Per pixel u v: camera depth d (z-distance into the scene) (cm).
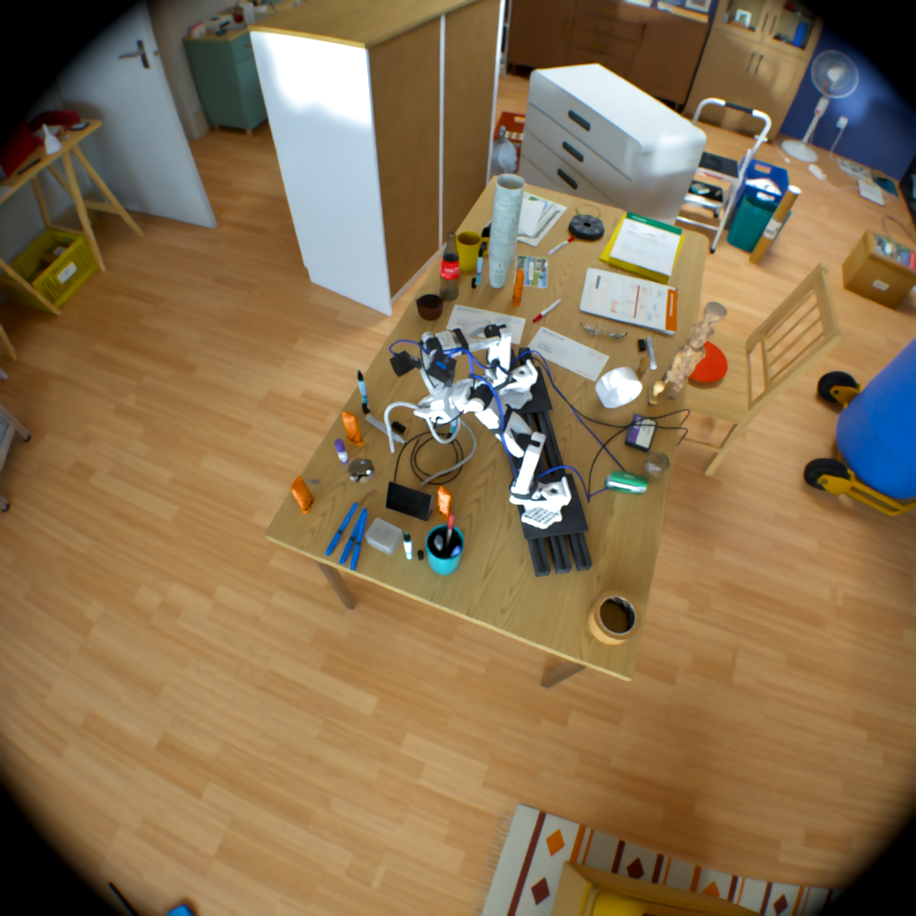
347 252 226.9
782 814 145.1
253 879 130.8
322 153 188.1
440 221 249.7
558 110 213.1
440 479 118.4
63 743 144.0
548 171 238.7
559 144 222.9
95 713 150.2
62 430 204.9
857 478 213.4
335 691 160.3
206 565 179.0
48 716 147.6
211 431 208.4
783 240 304.9
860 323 268.8
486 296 151.3
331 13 161.7
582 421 129.2
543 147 233.9
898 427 175.7
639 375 135.9
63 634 162.1
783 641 174.9
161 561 178.6
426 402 94.2
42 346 229.2
